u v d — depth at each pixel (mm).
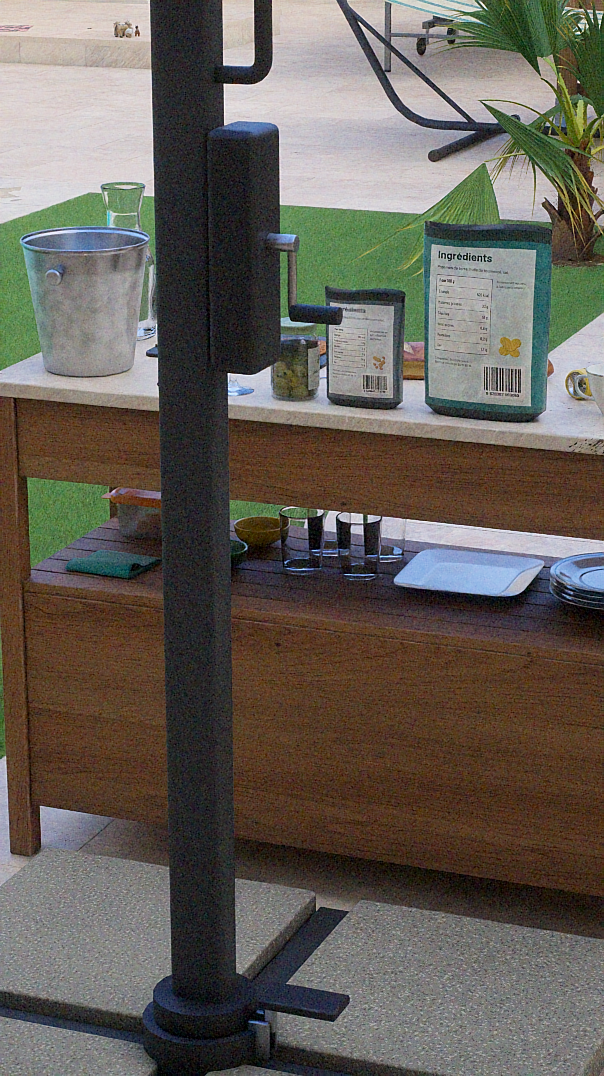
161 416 3234
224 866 3398
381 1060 3454
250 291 3120
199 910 3418
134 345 4037
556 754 3814
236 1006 3442
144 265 4004
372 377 3781
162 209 3152
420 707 3877
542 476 3699
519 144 8722
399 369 3778
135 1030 3589
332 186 10444
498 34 9095
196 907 3419
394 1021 3557
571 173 8754
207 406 3205
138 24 14921
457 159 11085
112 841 4276
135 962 3733
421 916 3872
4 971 3708
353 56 14638
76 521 6039
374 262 8968
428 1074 3429
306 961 3734
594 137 11319
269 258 3147
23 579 4085
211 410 3207
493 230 3654
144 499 4254
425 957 3743
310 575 4102
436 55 14663
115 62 14205
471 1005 3601
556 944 3780
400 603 3967
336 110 12547
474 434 3706
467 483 3746
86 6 15926
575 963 3722
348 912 3944
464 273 3687
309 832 4012
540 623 3874
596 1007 3593
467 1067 3434
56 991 3648
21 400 3990
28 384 3963
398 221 9703
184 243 3154
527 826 3865
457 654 3829
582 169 8880
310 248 9206
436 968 3709
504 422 3723
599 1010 3584
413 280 8646
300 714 3959
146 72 13998
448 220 8679
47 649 4100
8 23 15012
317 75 13841
